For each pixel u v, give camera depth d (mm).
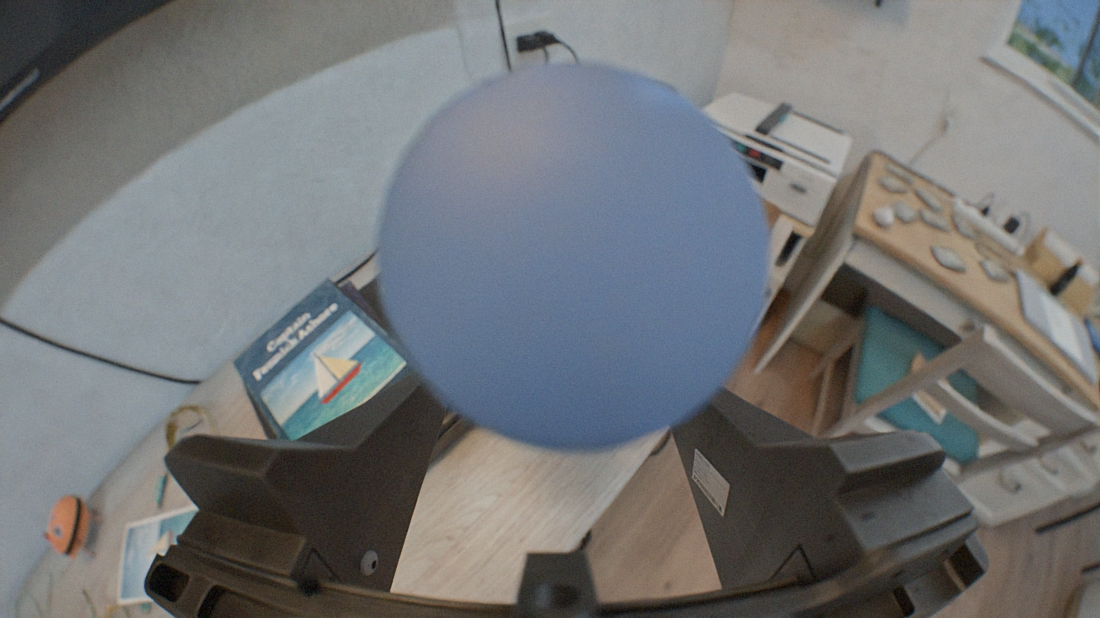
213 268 353
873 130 923
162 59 203
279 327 322
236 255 371
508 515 299
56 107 136
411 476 94
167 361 342
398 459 87
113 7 106
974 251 651
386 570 79
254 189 352
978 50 536
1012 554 699
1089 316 496
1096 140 354
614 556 962
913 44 673
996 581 665
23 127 113
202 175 295
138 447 316
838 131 960
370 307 351
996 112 591
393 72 409
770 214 507
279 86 314
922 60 682
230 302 390
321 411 268
